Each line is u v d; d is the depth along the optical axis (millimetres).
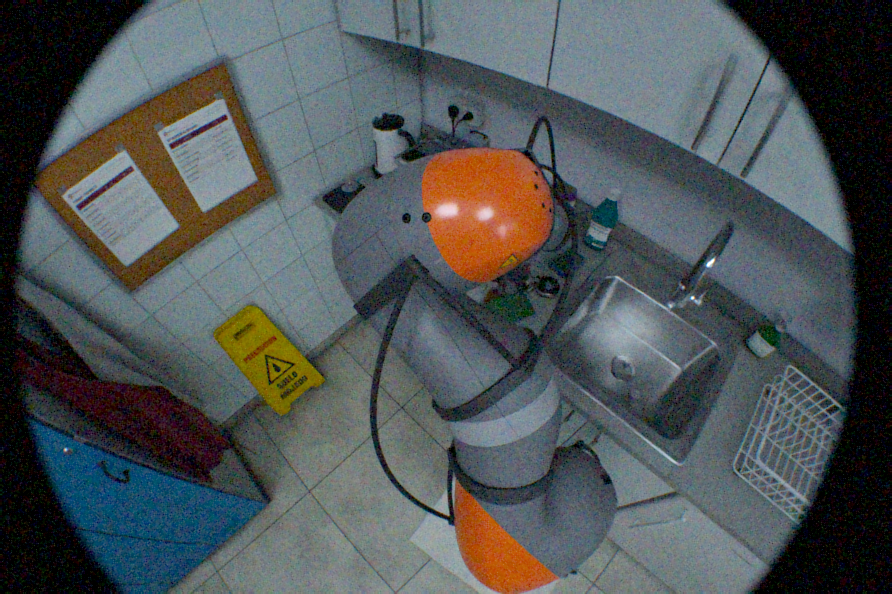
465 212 274
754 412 794
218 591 1320
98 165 732
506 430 351
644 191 1008
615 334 1166
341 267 356
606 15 505
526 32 632
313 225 1446
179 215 994
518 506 373
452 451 469
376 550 1444
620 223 1135
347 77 1145
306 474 1636
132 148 779
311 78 1055
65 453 590
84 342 808
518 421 349
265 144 1087
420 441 1714
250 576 1368
